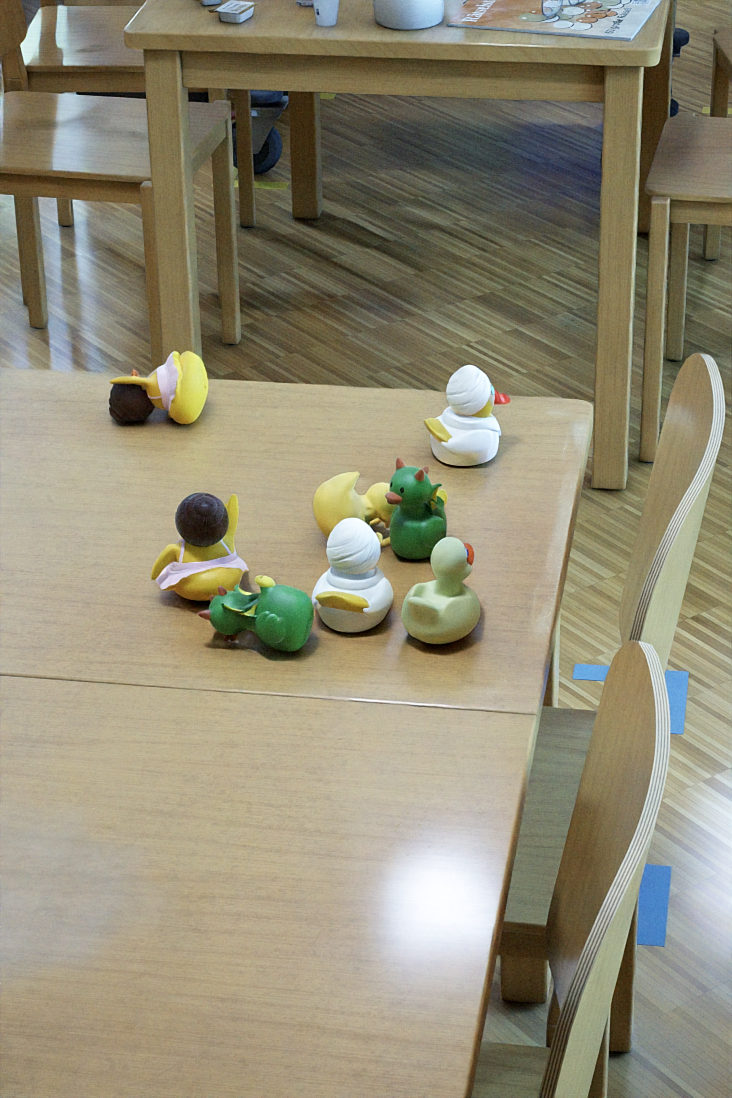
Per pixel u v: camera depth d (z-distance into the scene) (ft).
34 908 5.909
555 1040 5.148
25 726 6.608
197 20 12.151
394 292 15.265
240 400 8.354
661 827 10.280
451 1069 5.382
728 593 11.964
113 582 7.281
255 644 6.959
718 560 12.250
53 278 15.550
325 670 6.832
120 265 15.719
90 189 13.044
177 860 6.069
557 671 8.667
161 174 12.436
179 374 8.054
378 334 14.714
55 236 16.171
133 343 14.658
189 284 12.712
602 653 11.498
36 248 14.591
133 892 5.958
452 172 17.090
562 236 16.026
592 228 16.139
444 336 14.673
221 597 6.896
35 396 8.408
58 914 5.887
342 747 6.495
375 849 6.096
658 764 5.549
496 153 17.408
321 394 8.385
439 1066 5.391
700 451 7.303
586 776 6.450
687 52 19.338
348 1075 5.370
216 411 8.282
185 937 5.802
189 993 5.623
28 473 7.906
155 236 12.610
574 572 12.169
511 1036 9.140
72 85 14.629
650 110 15.587
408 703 6.681
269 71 12.136
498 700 6.682
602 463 12.824
